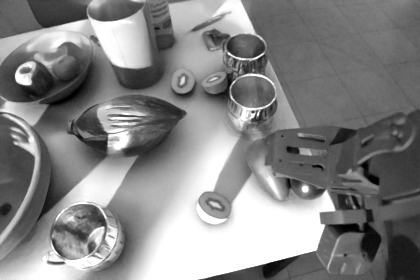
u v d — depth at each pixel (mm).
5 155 515
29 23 1939
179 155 556
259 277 1097
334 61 1734
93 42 760
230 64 578
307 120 1498
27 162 510
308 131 287
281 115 599
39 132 601
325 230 258
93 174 540
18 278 438
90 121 500
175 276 437
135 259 453
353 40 1838
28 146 490
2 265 450
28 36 796
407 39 1835
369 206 1232
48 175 429
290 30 1912
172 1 2162
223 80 598
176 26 781
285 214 485
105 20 594
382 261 1103
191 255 454
